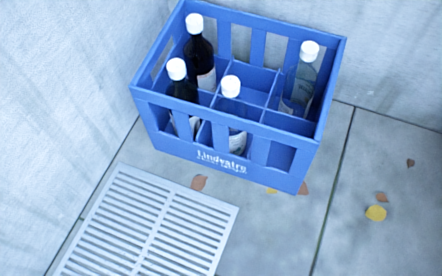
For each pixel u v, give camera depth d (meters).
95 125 0.720
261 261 0.722
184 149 0.777
